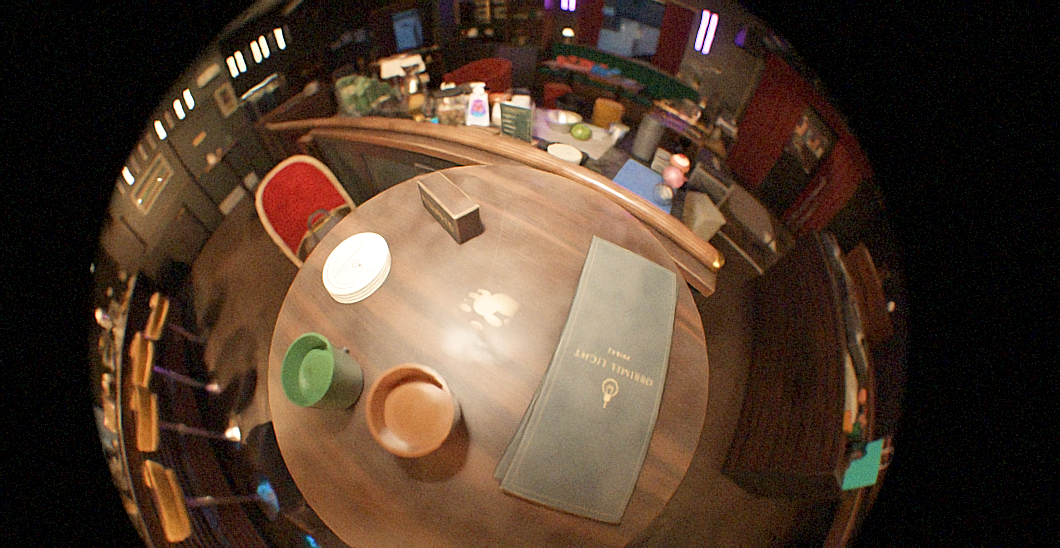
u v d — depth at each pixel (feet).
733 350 4.335
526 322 0.847
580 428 0.663
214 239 6.330
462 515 0.631
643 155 1.999
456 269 0.924
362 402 0.750
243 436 3.604
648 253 0.964
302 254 5.335
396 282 0.908
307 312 0.870
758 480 2.447
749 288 4.986
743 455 3.000
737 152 6.126
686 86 5.363
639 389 0.698
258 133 5.626
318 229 2.850
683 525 3.084
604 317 0.782
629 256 0.873
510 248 0.957
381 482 0.659
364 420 0.729
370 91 2.852
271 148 6.955
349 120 2.036
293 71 5.932
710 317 4.632
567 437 0.655
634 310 0.792
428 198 0.913
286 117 4.505
